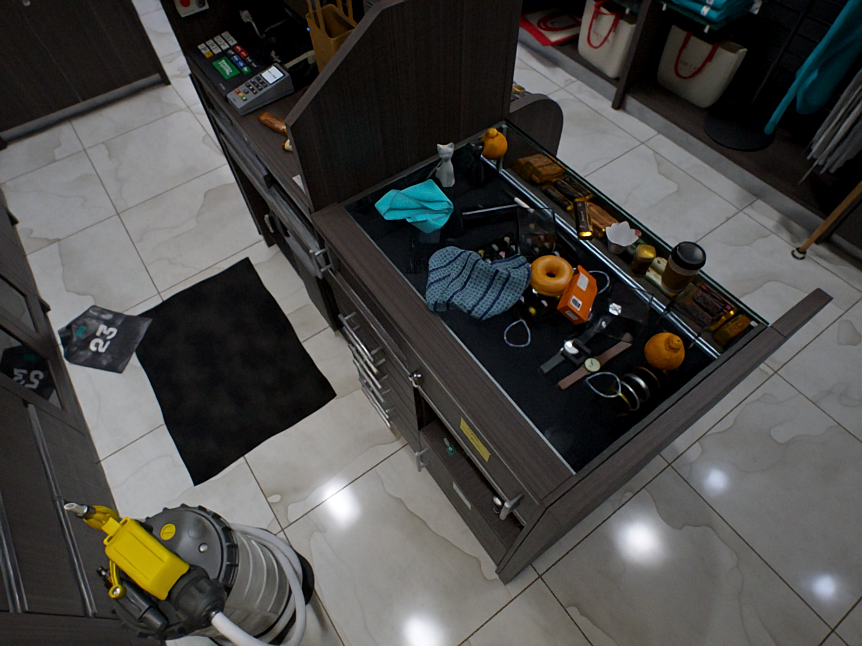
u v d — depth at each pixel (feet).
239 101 4.783
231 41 5.297
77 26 8.961
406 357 3.844
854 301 7.145
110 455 6.345
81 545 4.686
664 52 8.901
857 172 7.930
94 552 4.825
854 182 7.819
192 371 6.917
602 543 5.610
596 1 9.336
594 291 3.482
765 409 6.355
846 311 7.066
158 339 7.208
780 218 8.004
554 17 10.418
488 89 4.288
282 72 4.858
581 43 9.716
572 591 5.373
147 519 3.983
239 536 4.428
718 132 8.455
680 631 5.148
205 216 8.467
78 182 9.030
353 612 5.343
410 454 6.222
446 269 3.717
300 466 6.190
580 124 9.369
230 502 5.989
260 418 6.523
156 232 8.318
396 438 6.335
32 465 4.689
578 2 10.585
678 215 8.110
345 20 4.453
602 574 5.447
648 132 9.191
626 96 9.343
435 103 4.048
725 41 8.304
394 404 5.322
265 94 4.814
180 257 8.015
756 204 8.178
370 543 5.699
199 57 5.261
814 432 6.179
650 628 5.171
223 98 4.936
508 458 2.985
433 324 3.490
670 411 3.099
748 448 6.104
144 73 10.078
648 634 5.144
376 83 3.589
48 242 8.290
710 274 7.479
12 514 4.026
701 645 5.080
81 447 5.858
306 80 5.010
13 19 8.424
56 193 8.900
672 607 5.261
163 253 8.072
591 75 9.759
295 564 5.147
